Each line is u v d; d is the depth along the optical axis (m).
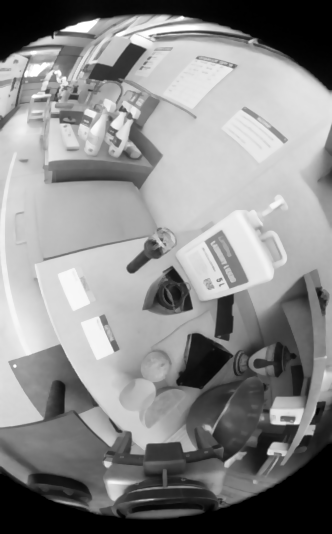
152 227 0.666
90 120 0.423
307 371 0.107
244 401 0.274
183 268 0.444
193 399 0.299
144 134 0.673
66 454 0.086
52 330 0.897
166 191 0.711
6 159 1.017
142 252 0.292
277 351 0.301
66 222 0.455
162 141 0.607
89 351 0.248
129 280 0.354
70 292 0.273
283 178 0.288
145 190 0.829
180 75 0.294
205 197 0.559
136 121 0.596
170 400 0.249
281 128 0.194
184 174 0.595
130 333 0.306
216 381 0.361
